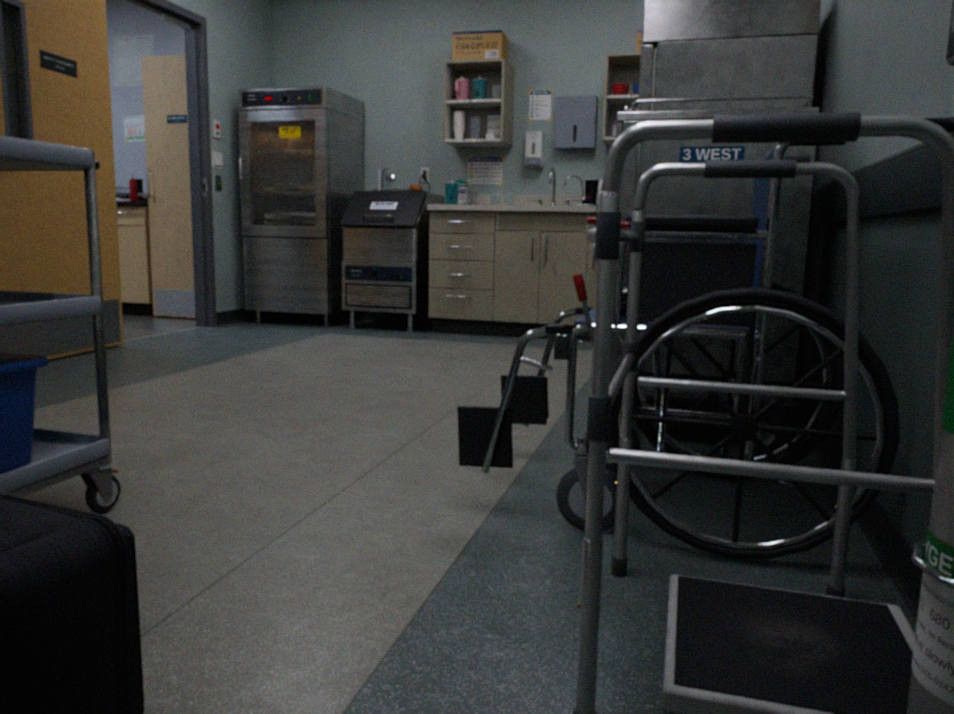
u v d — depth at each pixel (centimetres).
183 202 570.8
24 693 80.0
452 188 513.9
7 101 354.2
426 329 552.0
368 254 530.3
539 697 114.6
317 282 542.3
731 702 106.5
